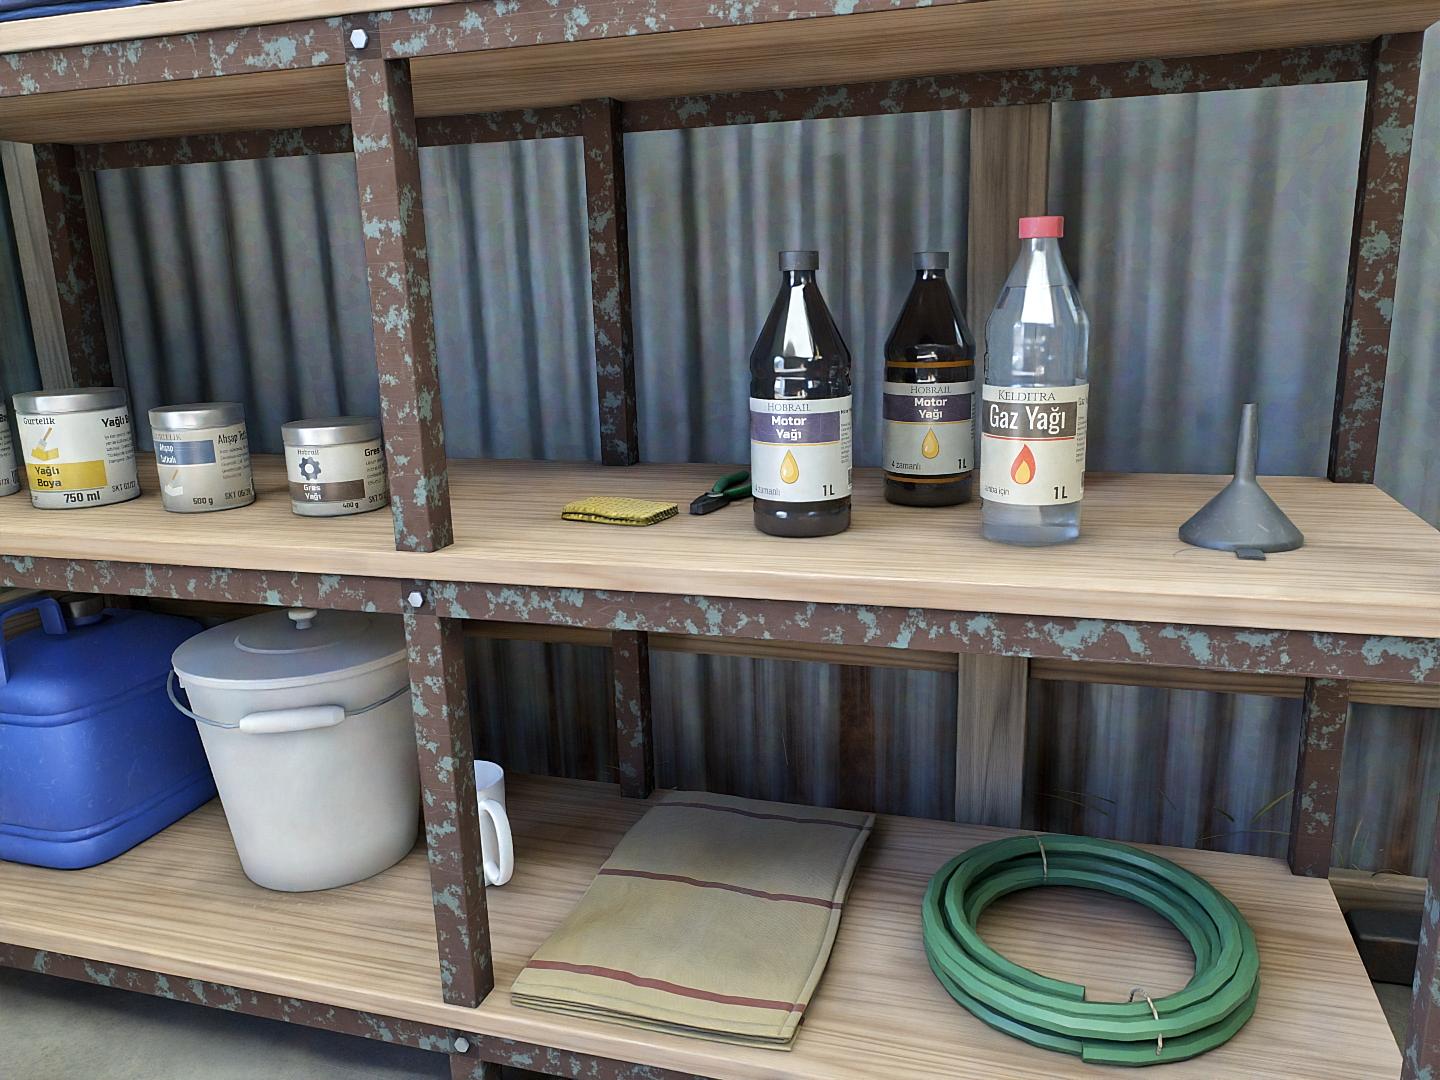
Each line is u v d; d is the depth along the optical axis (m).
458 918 0.976
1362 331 1.035
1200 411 1.230
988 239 1.164
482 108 1.240
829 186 1.283
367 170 0.828
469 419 1.507
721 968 1.012
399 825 1.240
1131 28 0.923
